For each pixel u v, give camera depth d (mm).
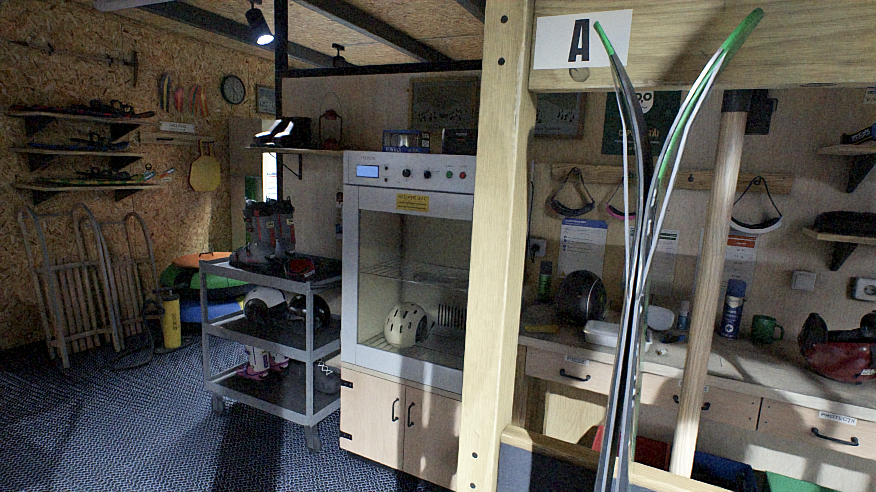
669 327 1946
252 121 4609
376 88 2658
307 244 3043
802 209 1868
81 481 2218
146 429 2652
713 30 416
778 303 1946
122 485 2212
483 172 509
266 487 2247
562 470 532
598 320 2006
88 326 3652
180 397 3013
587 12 460
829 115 1792
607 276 2236
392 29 3662
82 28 3559
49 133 3456
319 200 2950
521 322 1987
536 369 1856
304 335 2665
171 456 2439
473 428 558
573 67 472
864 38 373
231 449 2511
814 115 1811
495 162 501
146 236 3887
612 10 450
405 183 2047
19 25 3230
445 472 2165
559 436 2453
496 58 486
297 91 2911
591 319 1948
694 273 2069
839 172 1801
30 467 2304
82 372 3287
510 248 511
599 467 369
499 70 486
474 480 567
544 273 2249
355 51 4522
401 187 2059
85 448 2467
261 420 2807
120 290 3888
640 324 338
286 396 2686
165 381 3216
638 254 339
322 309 2720
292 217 2807
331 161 2867
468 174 1910
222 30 3660
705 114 1970
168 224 4349
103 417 2748
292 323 2794
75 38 3527
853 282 1827
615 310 2222
